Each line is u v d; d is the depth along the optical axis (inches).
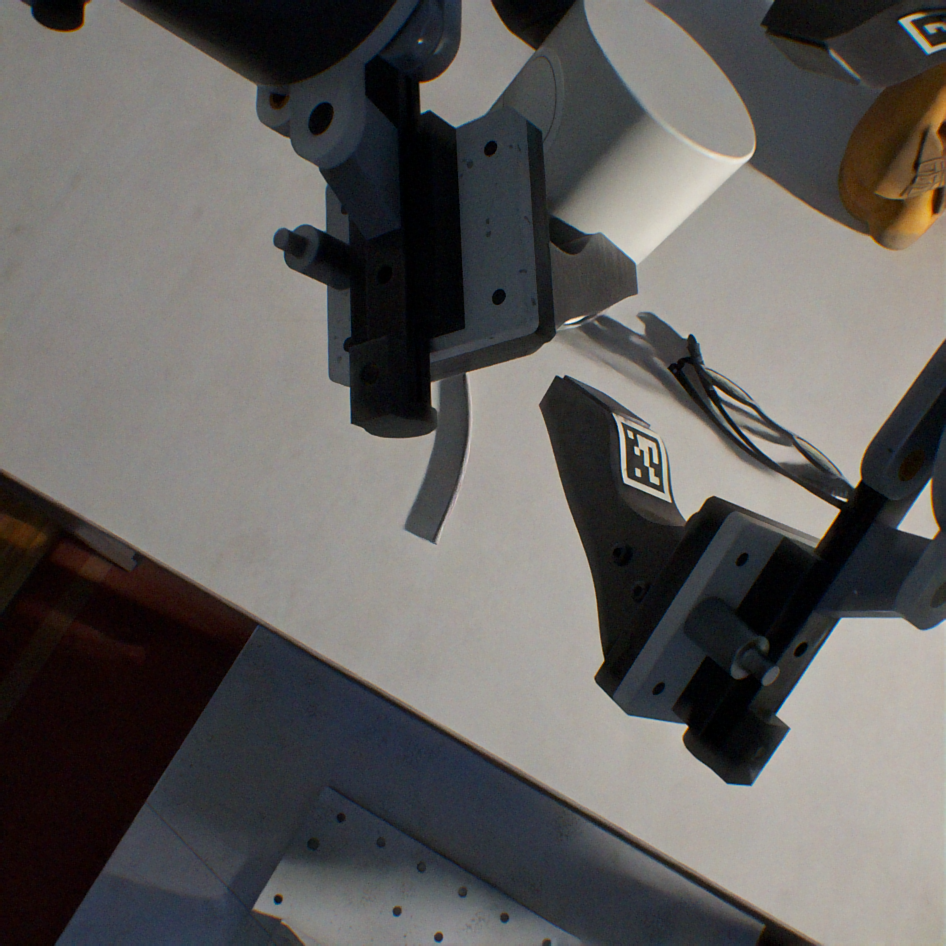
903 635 23.27
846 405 24.75
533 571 23.63
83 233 25.89
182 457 24.32
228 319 25.28
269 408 24.66
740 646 7.62
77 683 52.61
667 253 25.81
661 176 9.99
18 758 51.59
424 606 23.40
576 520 9.52
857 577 7.92
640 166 9.91
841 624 23.33
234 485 24.15
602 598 9.05
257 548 23.74
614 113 9.68
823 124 26.84
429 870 32.37
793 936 49.48
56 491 24.09
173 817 33.14
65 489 24.10
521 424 24.58
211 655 53.06
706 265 25.73
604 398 10.18
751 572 8.14
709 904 32.51
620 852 32.91
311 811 32.83
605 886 32.64
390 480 24.19
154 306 25.36
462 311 7.88
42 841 50.59
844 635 23.27
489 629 23.27
